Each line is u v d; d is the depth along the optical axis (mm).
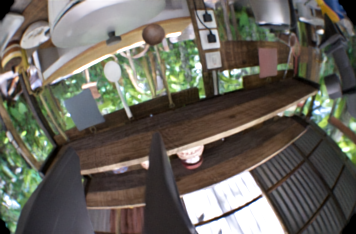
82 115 378
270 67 434
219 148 657
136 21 194
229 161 565
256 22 233
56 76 603
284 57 571
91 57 718
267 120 696
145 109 465
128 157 325
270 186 828
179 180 544
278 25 192
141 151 337
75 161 65
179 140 344
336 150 574
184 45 2947
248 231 584
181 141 339
